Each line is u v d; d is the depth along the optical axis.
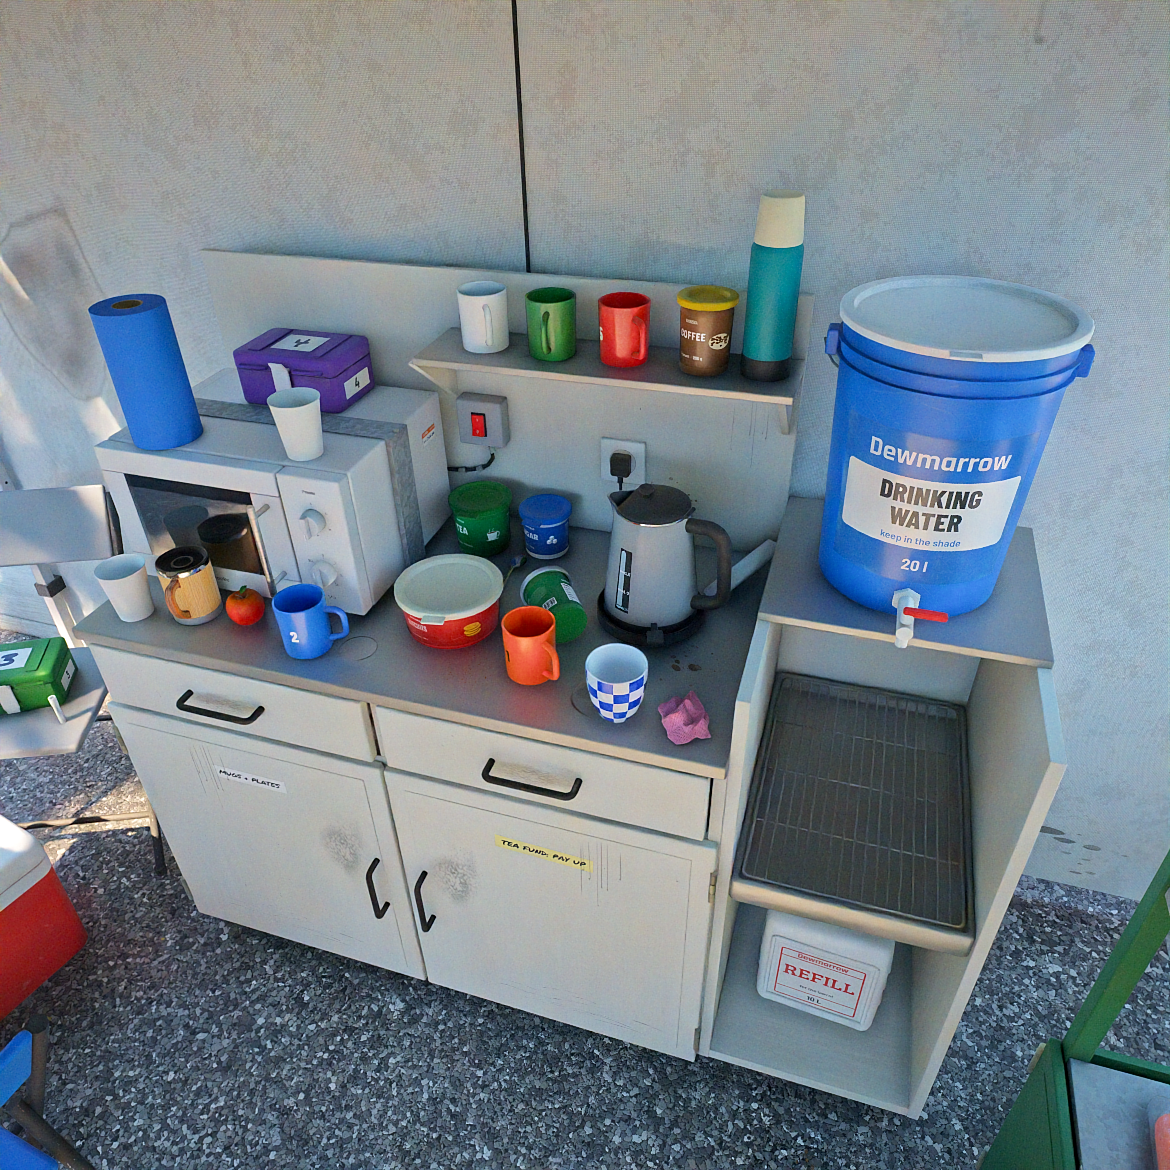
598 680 1.228
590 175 1.446
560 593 1.430
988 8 1.176
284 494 1.395
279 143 1.575
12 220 1.844
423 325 1.597
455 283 1.533
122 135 1.655
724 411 1.513
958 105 1.243
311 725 1.453
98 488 2.014
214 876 1.847
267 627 1.499
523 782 1.369
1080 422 1.425
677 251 1.472
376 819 1.549
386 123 1.503
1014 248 1.320
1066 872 1.970
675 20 1.292
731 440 1.539
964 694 1.684
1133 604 1.569
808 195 1.360
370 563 1.483
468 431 1.649
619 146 1.409
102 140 1.675
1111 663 1.649
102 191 1.744
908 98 1.255
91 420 2.105
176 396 1.420
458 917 1.644
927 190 1.310
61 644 1.989
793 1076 1.642
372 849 1.604
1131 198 1.237
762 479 1.563
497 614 1.473
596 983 1.626
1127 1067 1.226
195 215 1.706
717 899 1.416
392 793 1.491
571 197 1.476
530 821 1.417
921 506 1.172
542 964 1.646
